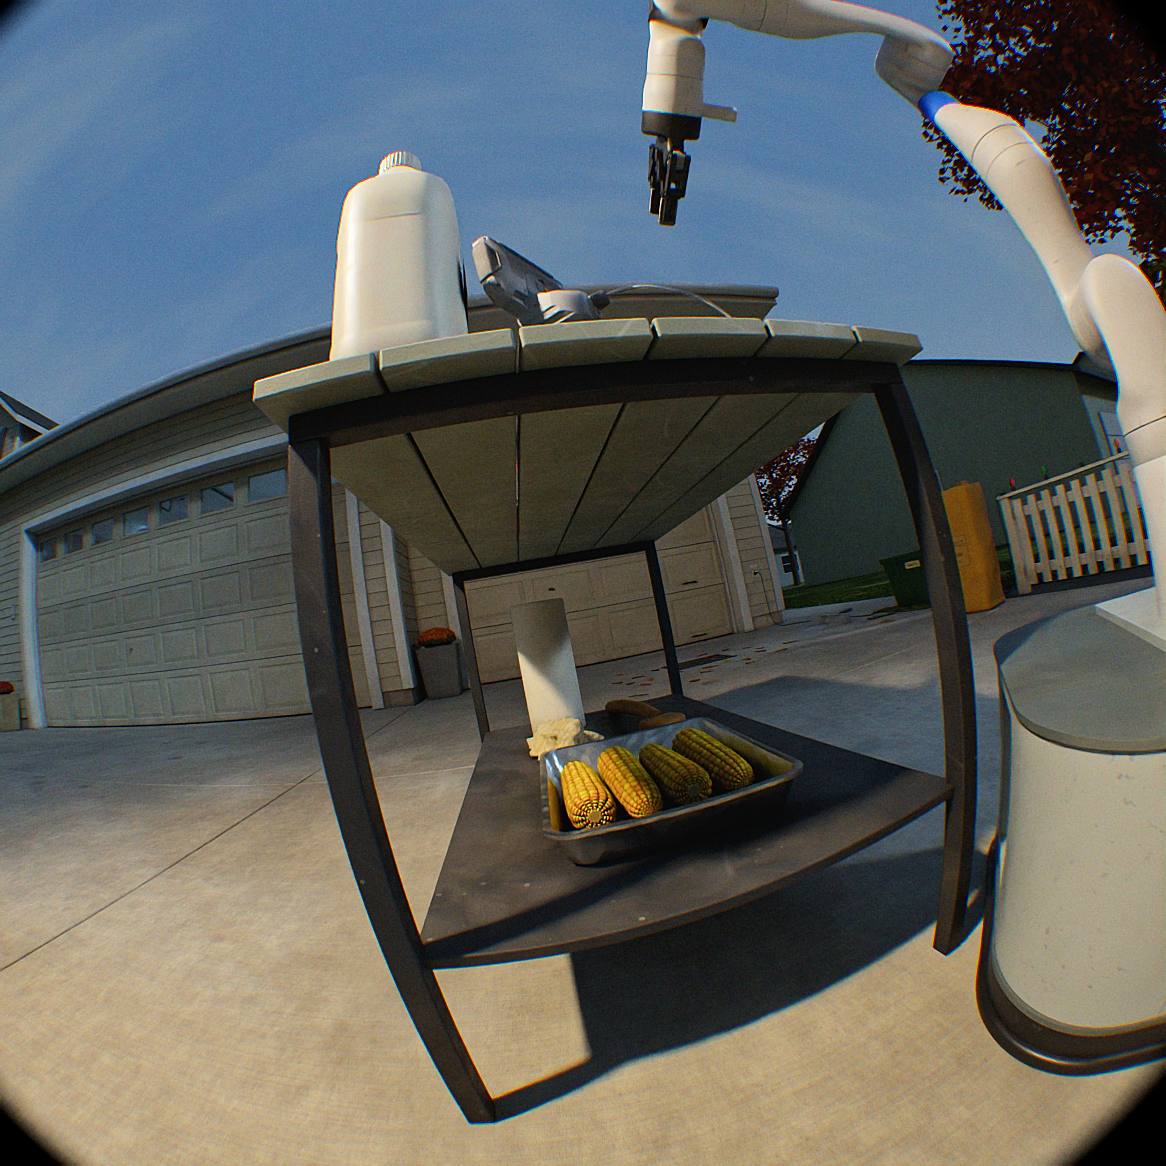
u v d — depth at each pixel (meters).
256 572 3.793
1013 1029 0.120
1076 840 0.140
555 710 0.933
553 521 0.779
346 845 0.244
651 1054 0.280
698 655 3.563
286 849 0.857
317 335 3.454
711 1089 0.219
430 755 1.769
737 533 4.719
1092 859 0.122
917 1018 0.208
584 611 4.665
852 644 2.309
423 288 0.300
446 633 3.901
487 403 0.297
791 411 0.449
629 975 0.414
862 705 1.234
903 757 0.789
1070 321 0.249
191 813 1.057
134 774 1.486
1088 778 0.142
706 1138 0.164
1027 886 0.175
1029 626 0.409
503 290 0.450
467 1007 0.379
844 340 0.308
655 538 1.175
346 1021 0.335
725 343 0.303
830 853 0.286
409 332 0.290
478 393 0.297
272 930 0.515
